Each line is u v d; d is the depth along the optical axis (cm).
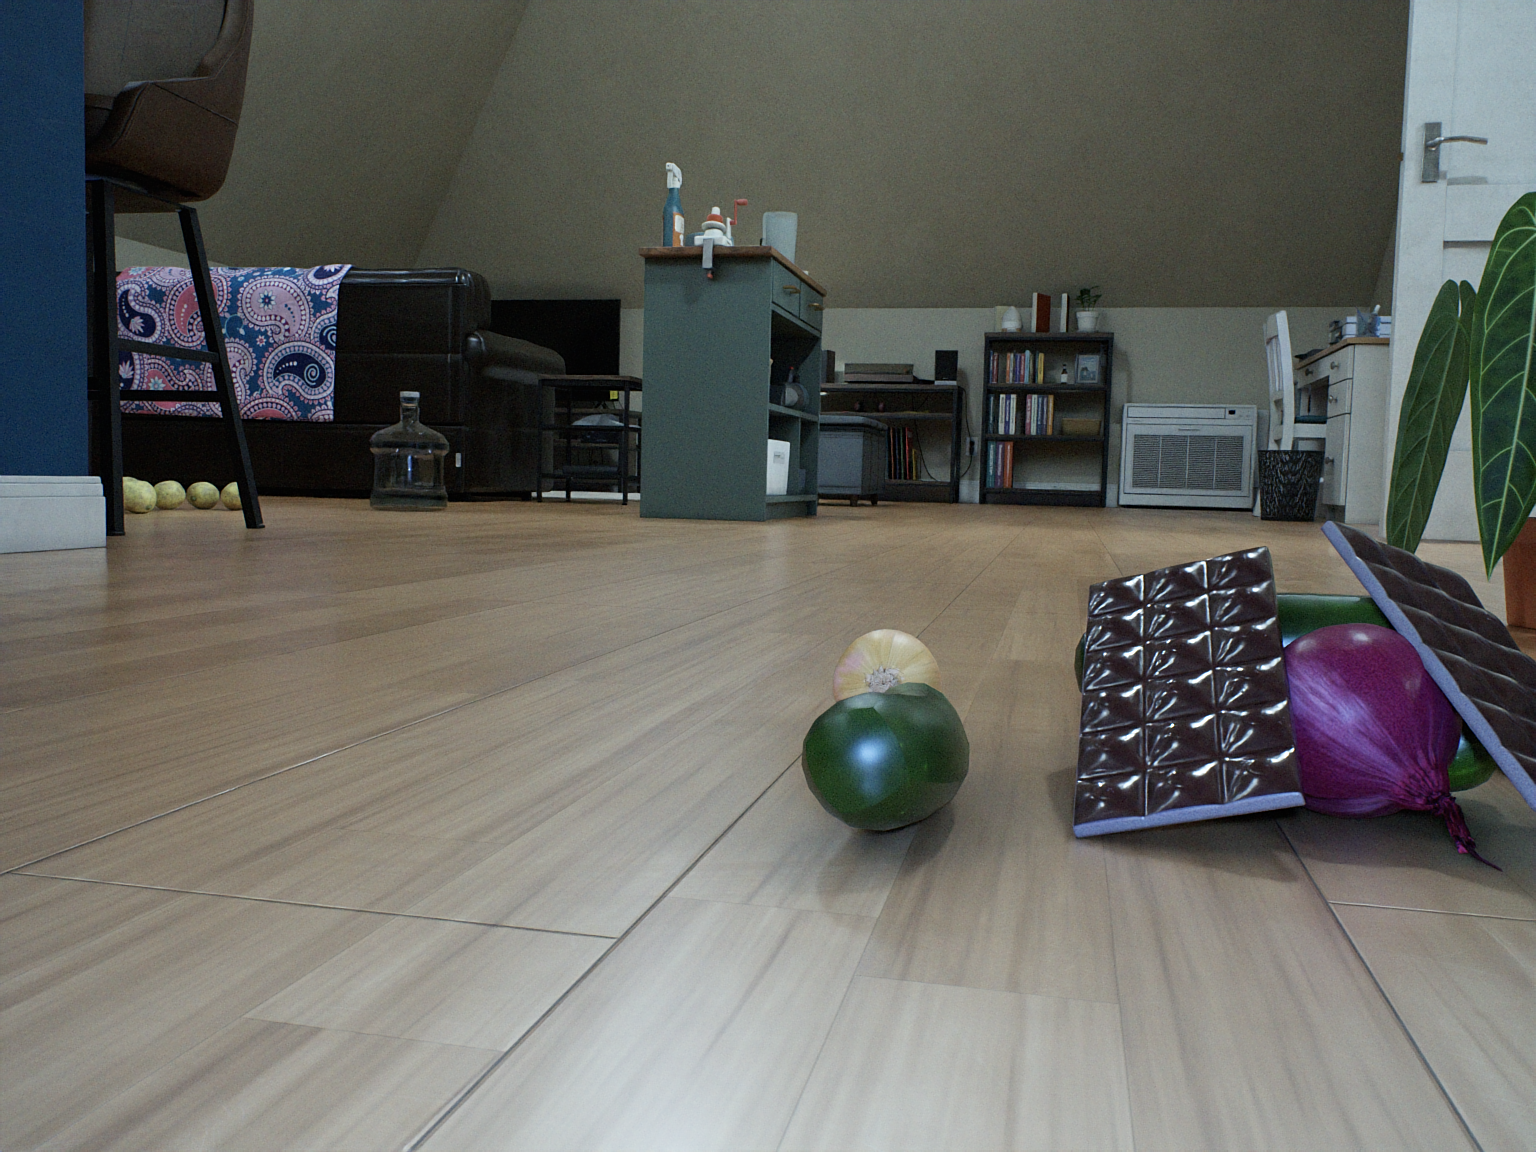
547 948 34.1
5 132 168.7
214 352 246.9
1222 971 33.8
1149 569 199.6
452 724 63.8
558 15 698.0
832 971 33.0
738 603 128.7
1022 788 53.5
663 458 377.5
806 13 673.8
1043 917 37.6
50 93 175.7
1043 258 776.3
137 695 69.4
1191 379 790.7
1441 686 46.5
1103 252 765.7
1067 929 36.6
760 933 35.7
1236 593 52.7
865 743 41.6
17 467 172.9
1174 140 698.7
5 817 45.2
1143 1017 30.7
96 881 38.6
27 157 172.4
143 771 52.4
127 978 31.4
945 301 815.7
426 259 858.9
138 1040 28.1
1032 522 433.3
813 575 168.8
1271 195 716.3
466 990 31.2
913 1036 29.3
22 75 171.0
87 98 213.9
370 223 782.7
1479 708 45.1
